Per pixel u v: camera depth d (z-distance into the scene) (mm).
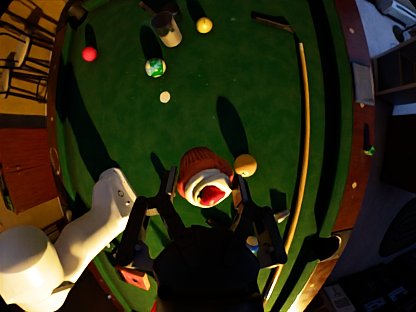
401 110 794
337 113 292
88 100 382
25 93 886
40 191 1028
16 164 751
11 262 59
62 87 346
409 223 954
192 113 353
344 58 237
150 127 371
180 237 90
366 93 237
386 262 1112
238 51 312
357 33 210
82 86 376
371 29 691
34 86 987
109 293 552
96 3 280
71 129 411
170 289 64
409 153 622
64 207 439
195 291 64
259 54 307
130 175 404
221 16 295
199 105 348
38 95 1075
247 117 340
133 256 72
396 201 962
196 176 143
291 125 330
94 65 358
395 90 598
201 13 298
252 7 278
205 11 295
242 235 97
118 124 381
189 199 155
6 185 637
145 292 536
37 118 1119
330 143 322
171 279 67
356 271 1196
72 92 386
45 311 84
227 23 298
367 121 255
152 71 299
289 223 374
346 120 267
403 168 682
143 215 96
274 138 341
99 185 346
